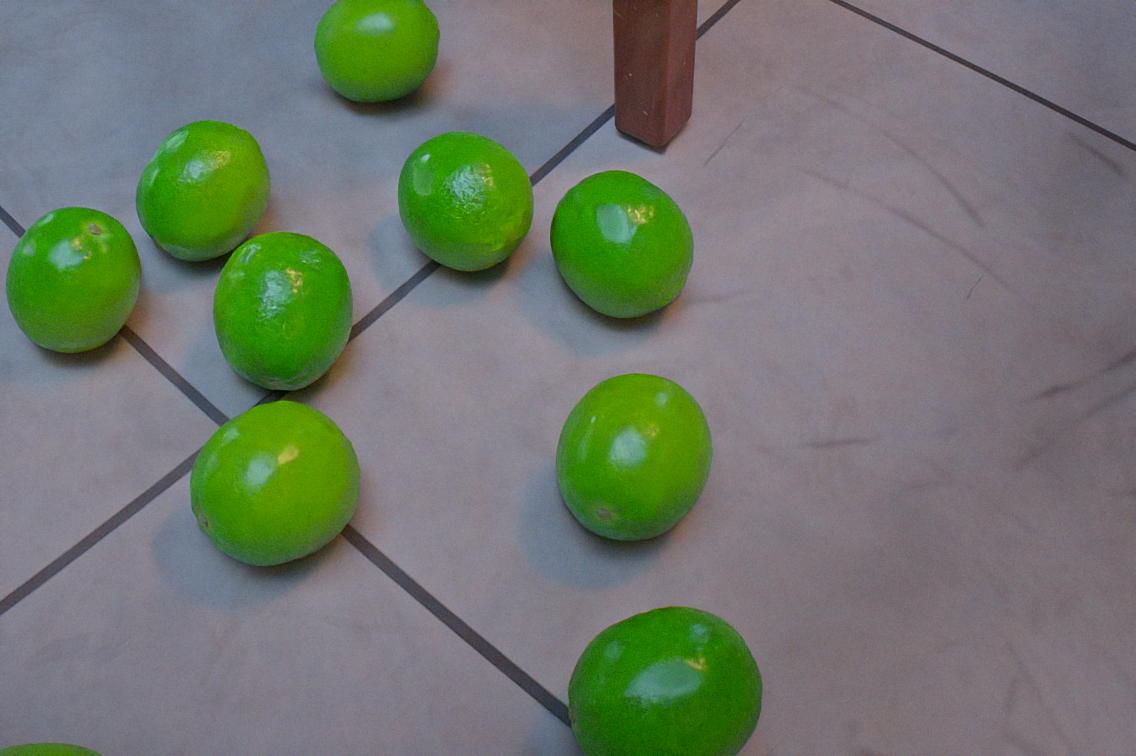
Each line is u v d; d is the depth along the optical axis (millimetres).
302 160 591
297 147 598
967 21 629
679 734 320
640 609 398
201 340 511
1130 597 368
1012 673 356
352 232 552
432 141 524
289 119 614
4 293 537
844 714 357
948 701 353
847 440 441
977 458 425
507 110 607
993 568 388
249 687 389
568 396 473
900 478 424
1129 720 333
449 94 619
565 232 488
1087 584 376
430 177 507
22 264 483
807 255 516
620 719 327
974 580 386
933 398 450
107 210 574
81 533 441
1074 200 521
